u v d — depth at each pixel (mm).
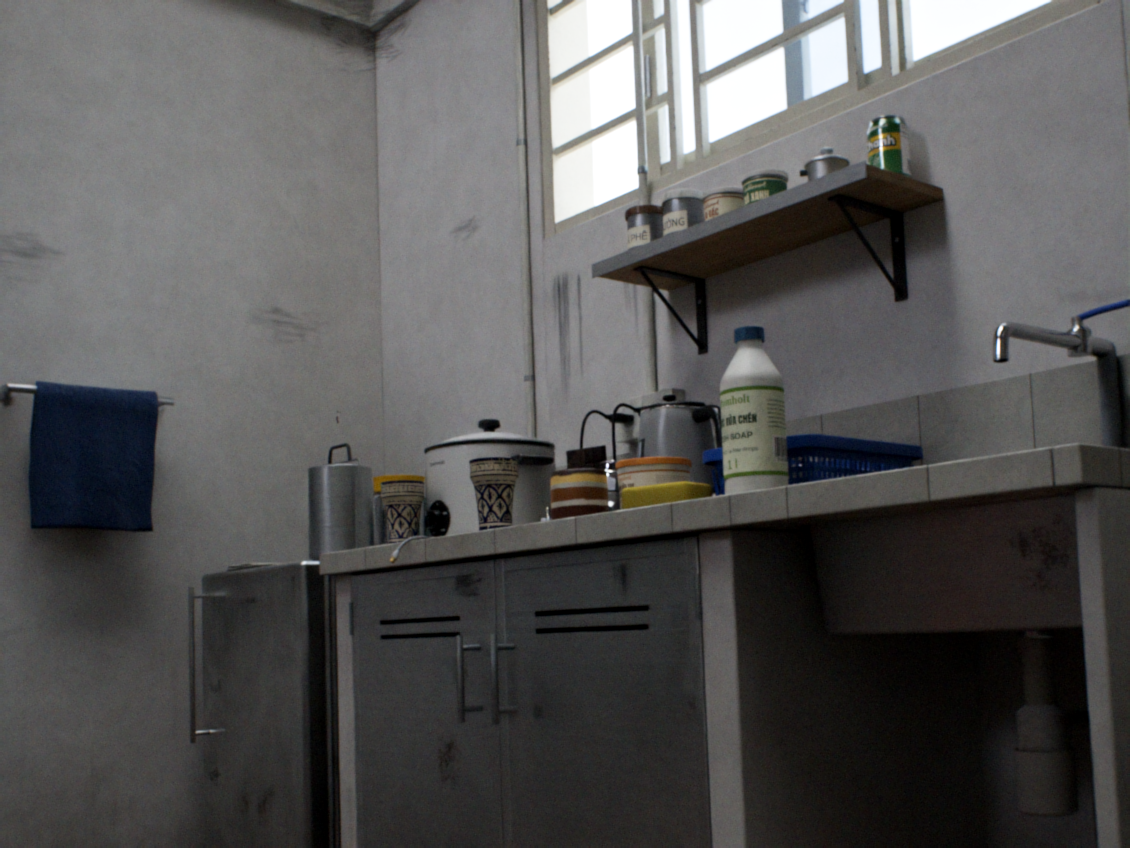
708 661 1626
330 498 2605
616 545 1770
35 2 2811
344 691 2350
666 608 1690
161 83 2983
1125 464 1264
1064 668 1817
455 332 3048
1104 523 1233
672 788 1673
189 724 2893
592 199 2849
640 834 1718
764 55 2333
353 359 3252
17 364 2719
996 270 1918
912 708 1812
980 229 1941
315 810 2444
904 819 1778
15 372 2715
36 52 2803
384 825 2231
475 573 2033
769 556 1645
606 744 1777
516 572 1950
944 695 1864
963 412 1947
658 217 2334
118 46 2924
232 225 3068
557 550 1909
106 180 2879
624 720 1749
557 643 1868
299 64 3225
